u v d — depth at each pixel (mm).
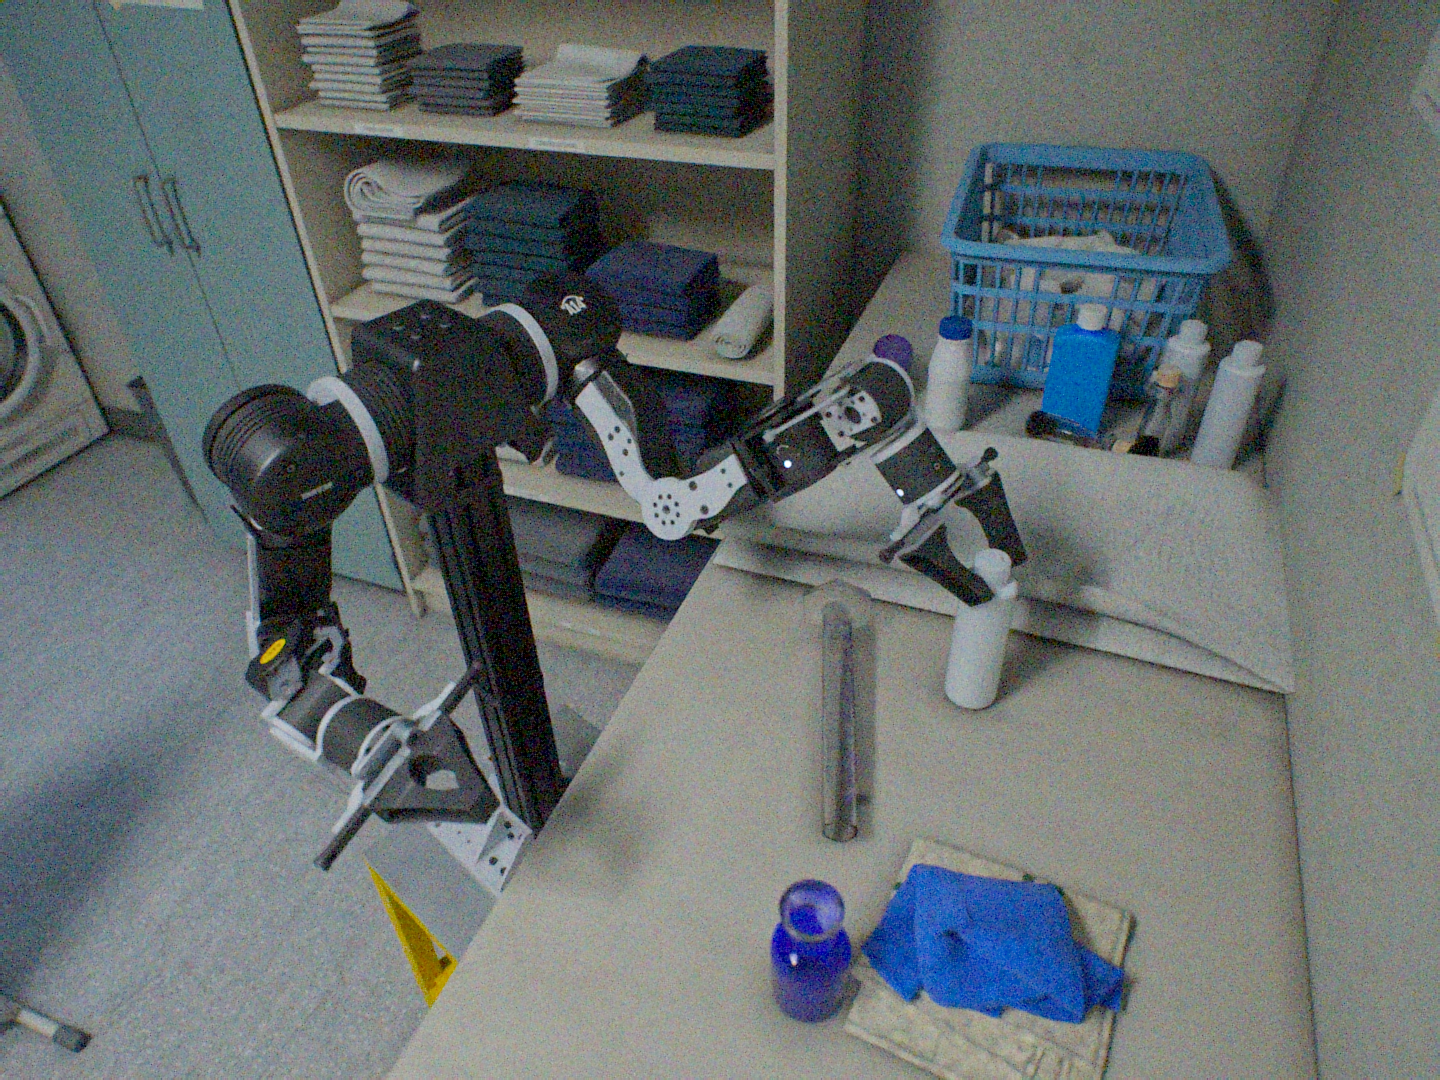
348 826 690
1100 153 1601
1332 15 1429
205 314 2056
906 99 1711
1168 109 1574
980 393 1416
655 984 731
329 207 1861
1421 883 577
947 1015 694
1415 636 661
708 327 1775
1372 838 661
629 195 2012
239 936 1753
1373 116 1073
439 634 2370
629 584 2152
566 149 1526
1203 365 1206
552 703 2177
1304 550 979
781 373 1617
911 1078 672
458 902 1266
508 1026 710
